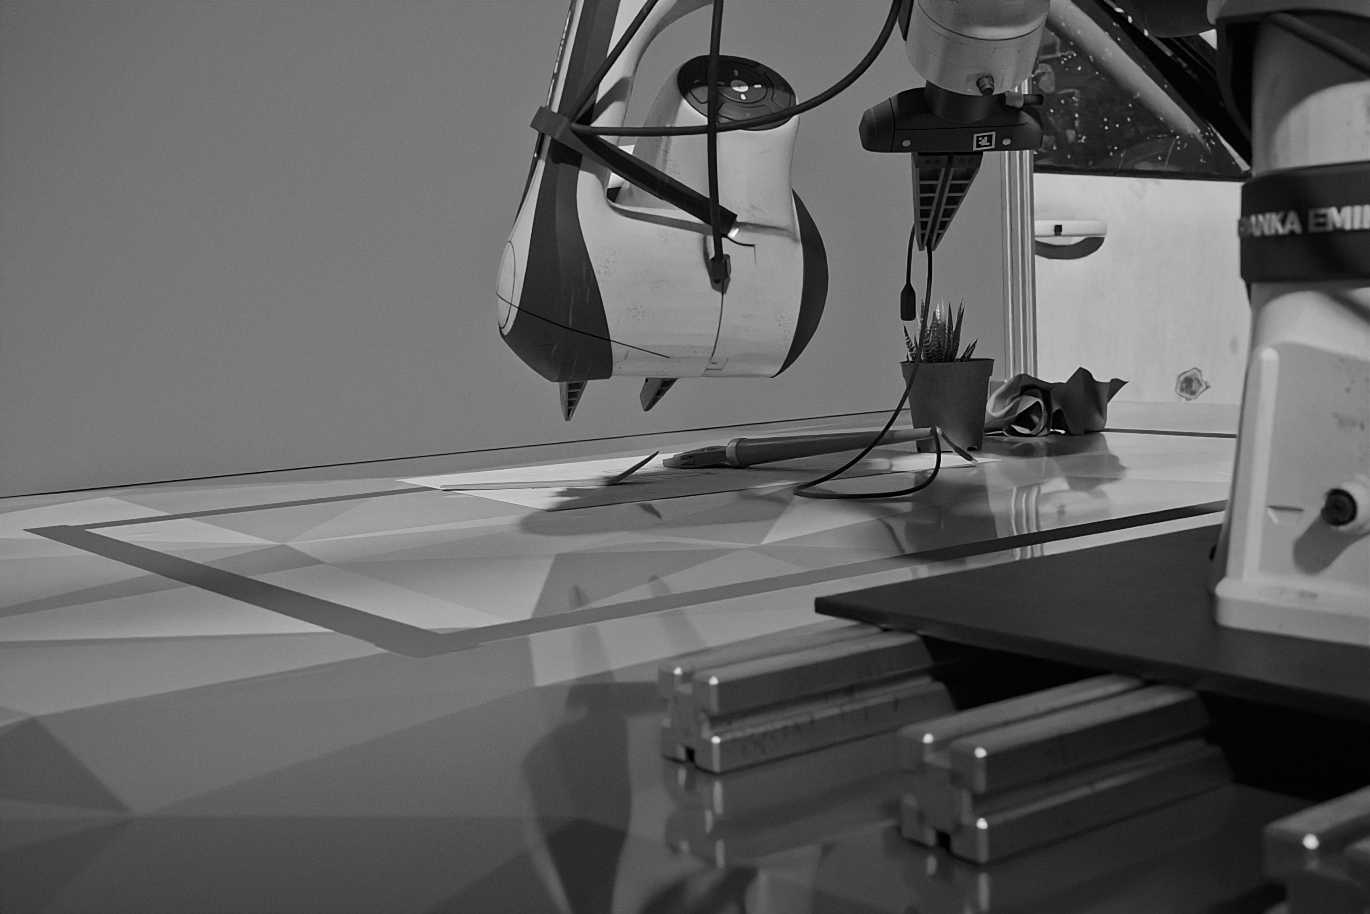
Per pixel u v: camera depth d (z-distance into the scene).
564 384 1.147
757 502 1.150
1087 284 2.609
